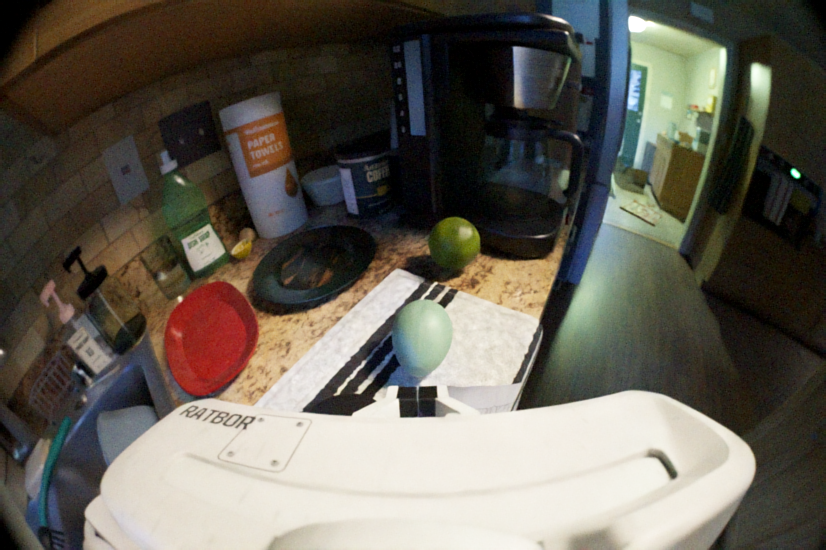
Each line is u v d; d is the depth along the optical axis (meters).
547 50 0.248
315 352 0.294
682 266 1.781
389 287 0.371
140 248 0.353
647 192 3.074
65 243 0.194
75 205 0.198
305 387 0.260
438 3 0.350
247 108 0.350
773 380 0.786
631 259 1.885
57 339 0.188
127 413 0.208
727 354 1.075
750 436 0.522
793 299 0.833
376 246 0.458
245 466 0.056
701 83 1.807
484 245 0.423
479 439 0.075
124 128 0.238
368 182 0.480
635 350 1.260
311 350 0.297
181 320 0.333
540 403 1.129
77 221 0.210
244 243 0.478
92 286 0.212
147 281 0.374
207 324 0.333
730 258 1.217
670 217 2.493
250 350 0.278
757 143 0.707
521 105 0.305
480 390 0.178
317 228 0.485
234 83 0.392
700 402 0.923
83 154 0.180
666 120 3.030
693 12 0.621
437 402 0.121
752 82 0.553
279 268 0.417
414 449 0.072
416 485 0.057
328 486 0.055
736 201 1.066
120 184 0.271
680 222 2.406
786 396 0.647
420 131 0.359
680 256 1.892
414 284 0.372
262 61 0.416
